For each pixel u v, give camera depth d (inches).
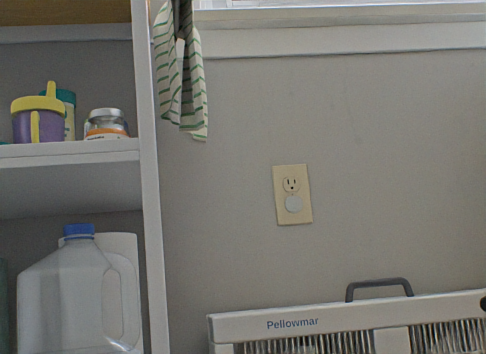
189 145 45.49
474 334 39.18
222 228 44.65
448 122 48.26
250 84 46.92
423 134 47.83
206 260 44.09
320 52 47.59
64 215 43.51
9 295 42.10
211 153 45.58
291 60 47.67
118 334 36.02
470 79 49.17
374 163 46.92
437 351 38.76
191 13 35.98
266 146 46.17
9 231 42.87
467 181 47.54
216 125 46.01
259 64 47.30
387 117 47.74
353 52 48.03
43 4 41.41
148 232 27.63
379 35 48.42
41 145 27.86
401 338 38.55
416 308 39.01
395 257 45.77
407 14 47.57
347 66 48.13
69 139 40.00
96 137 30.01
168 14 35.24
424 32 48.93
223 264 44.18
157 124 45.50
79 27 44.61
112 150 28.21
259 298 44.04
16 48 45.31
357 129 47.27
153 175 28.13
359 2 50.84
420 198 46.84
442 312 39.16
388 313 38.74
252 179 45.58
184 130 36.47
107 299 36.11
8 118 44.30
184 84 37.80
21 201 35.96
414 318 38.88
